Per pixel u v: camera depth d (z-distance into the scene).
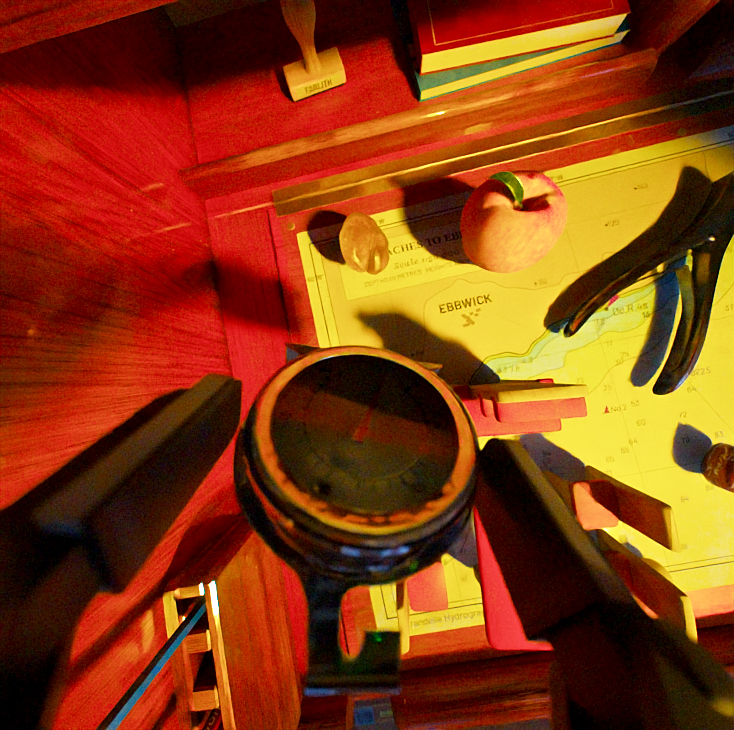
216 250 0.255
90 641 0.110
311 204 0.251
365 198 0.248
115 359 0.145
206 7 0.269
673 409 0.215
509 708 0.185
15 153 0.120
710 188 0.227
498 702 0.187
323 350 0.085
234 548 0.164
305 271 0.247
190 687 0.136
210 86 0.269
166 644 0.121
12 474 0.098
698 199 0.227
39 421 0.109
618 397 0.219
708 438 0.212
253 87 0.266
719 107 0.231
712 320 0.218
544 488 0.056
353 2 0.265
